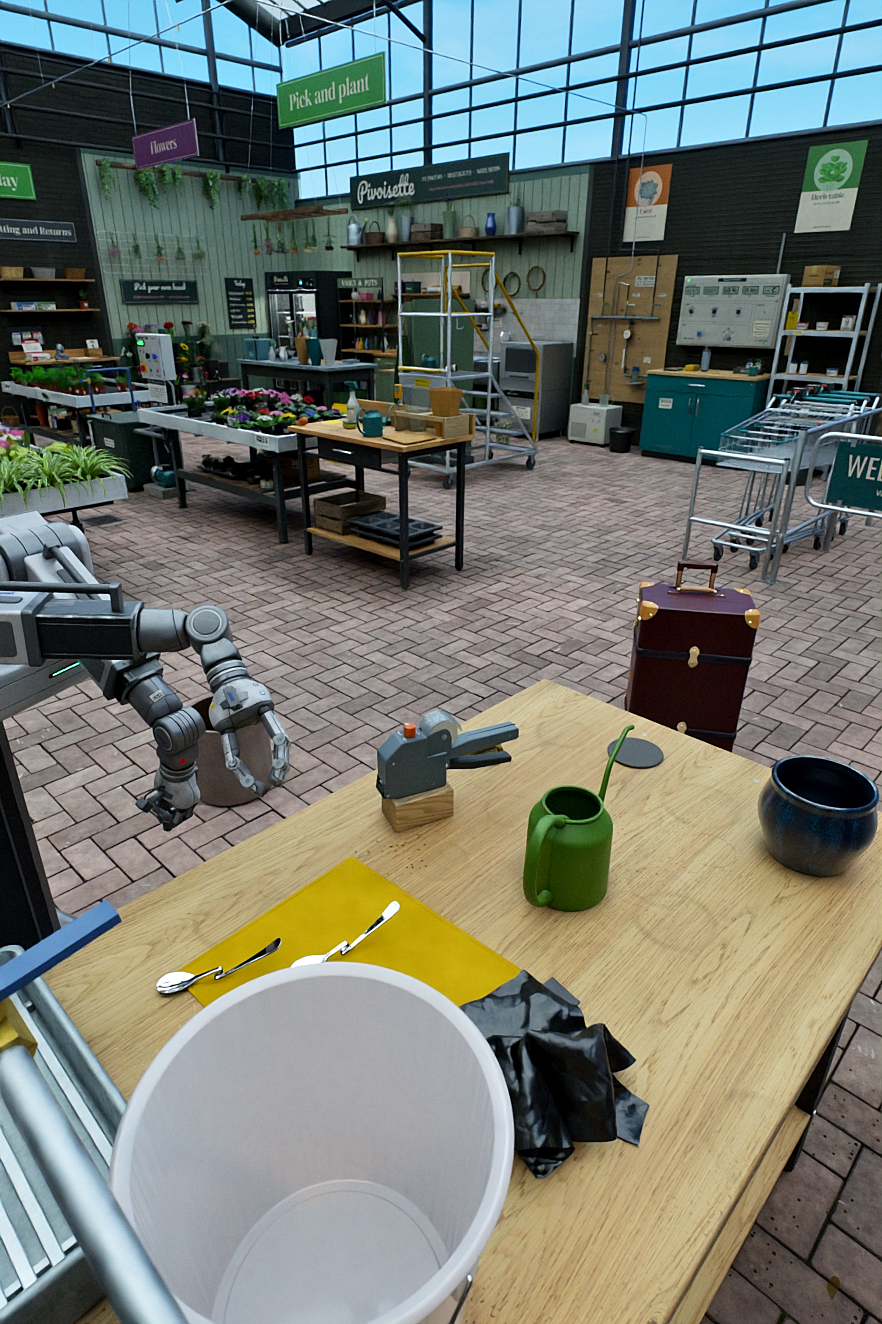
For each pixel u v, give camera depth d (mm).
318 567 5096
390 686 3539
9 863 1589
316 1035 676
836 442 5128
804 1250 1446
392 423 4942
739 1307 1365
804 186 7152
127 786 2822
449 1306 500
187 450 8982
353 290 11755
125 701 1276
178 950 1011
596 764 1411
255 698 1082
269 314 12268
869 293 7059
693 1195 735
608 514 6336
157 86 10263
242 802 2703
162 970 981
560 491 7065
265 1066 667
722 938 1028
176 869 2413
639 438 9139
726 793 1328
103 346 10685
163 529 5937
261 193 11564
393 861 1169
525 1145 724
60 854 2482
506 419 9680
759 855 1181
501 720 1558
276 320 12368
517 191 9087
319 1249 690
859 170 6819
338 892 1106
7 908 1607
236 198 11390
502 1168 504
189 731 1248
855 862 1166
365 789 1340
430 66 9646
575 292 9143
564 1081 772
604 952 1007
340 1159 736
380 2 9764
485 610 4394
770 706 3361
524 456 7790
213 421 5816
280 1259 683
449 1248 683
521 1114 739
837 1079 1761
